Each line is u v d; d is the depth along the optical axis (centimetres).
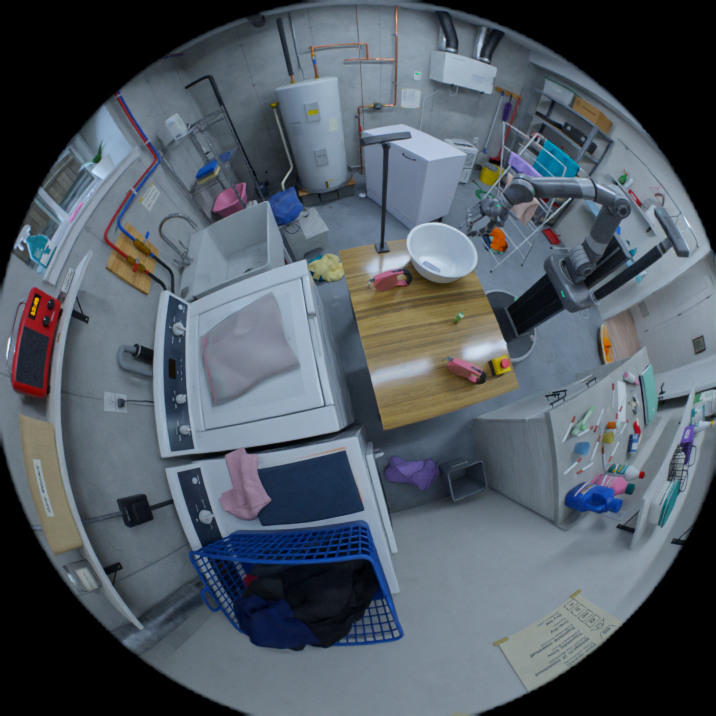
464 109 122.9
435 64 60.4
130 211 47.9
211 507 63.2
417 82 93.0
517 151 172.5
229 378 72.7
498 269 182.3
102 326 43.0
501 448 113.1
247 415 72.5
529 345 139.0
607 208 29.9
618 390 67.2
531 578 38.7
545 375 159.3
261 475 59.8
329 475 59.4
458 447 152.1
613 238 41.8
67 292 19.8
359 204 205.0
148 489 49.3
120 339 52.7
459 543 83.0
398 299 94.1
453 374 86.5
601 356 154.4
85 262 22.1
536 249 188.3
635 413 61.4
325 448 69.3
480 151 187.6
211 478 67.6
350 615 34.2
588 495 48.3
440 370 87.0
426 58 56.5
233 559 37.8
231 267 129.8
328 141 131.9
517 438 95.6
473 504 118.4
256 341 75.2
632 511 27.9
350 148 183.6
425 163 114.2
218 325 79.7
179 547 48.8
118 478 37.5
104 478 31.3
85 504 18.5
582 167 94.1
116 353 50.1
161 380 60.8
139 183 46.8
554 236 191.9
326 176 170.8
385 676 16.2
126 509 33.0
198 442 70.7
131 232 51.6
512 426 99.5
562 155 65.0
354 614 35.4
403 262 98.1
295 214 138.0
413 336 90.4
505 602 34.0
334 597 34.1
